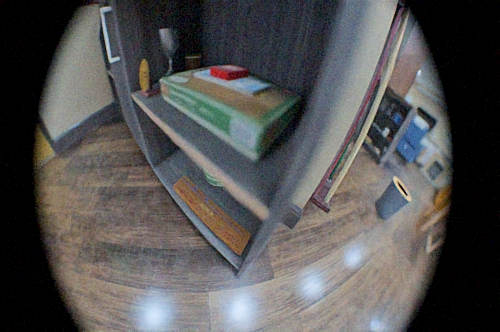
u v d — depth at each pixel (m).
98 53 0.788
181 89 0.254
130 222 0.576
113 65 0.469
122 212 0.595
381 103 1.441
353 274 0.541
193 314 0.400
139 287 0.401
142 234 0.559
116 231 0.517
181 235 0.614
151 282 0.434
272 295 0.494
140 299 0.372
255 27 0.348
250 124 0.185
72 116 0.765
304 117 0.380
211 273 0.528
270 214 0.155
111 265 0.406
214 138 0.239
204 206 0.521
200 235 0.635
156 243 0.554
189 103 0.257
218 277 0.522
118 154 0.872
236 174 0.191
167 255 0.533
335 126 0.374
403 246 0.625
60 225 0.369
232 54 0.448
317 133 0.081
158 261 0.503
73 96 0.709
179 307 0.405
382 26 0.155
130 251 0.485
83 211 0.497
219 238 0.467
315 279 0.542
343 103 0.325
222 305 0.447
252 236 0.490
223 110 0.205
